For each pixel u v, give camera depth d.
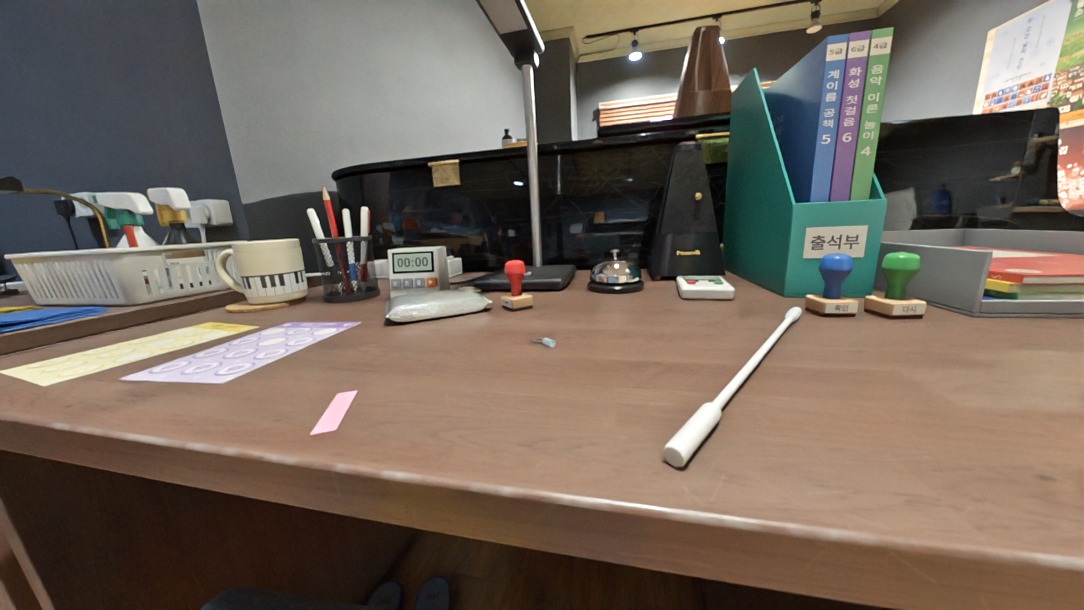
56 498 0.331
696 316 0.338
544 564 0.822
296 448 0.160
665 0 3.042
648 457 0.142
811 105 0.378
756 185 0.469
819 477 0.126
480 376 0.228
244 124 0.806
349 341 0.316
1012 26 2.162
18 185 0.625
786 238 0.387
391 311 0.356
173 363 0.278
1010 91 2.180
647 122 0.668
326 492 0.151
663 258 0.532
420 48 1.542
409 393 0.209
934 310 0.316
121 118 0.828
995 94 2.269
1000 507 0.109
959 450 0.135
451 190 0.798
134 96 0.803
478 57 2.200
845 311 0.308
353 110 1.146
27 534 0.313
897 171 0.602
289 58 0.918
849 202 0.358
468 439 0.160
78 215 0.886
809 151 0.383
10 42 0.856
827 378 0.200
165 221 0.632
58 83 0.849
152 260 0.519
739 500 0.118
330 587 0.656
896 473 0.126
